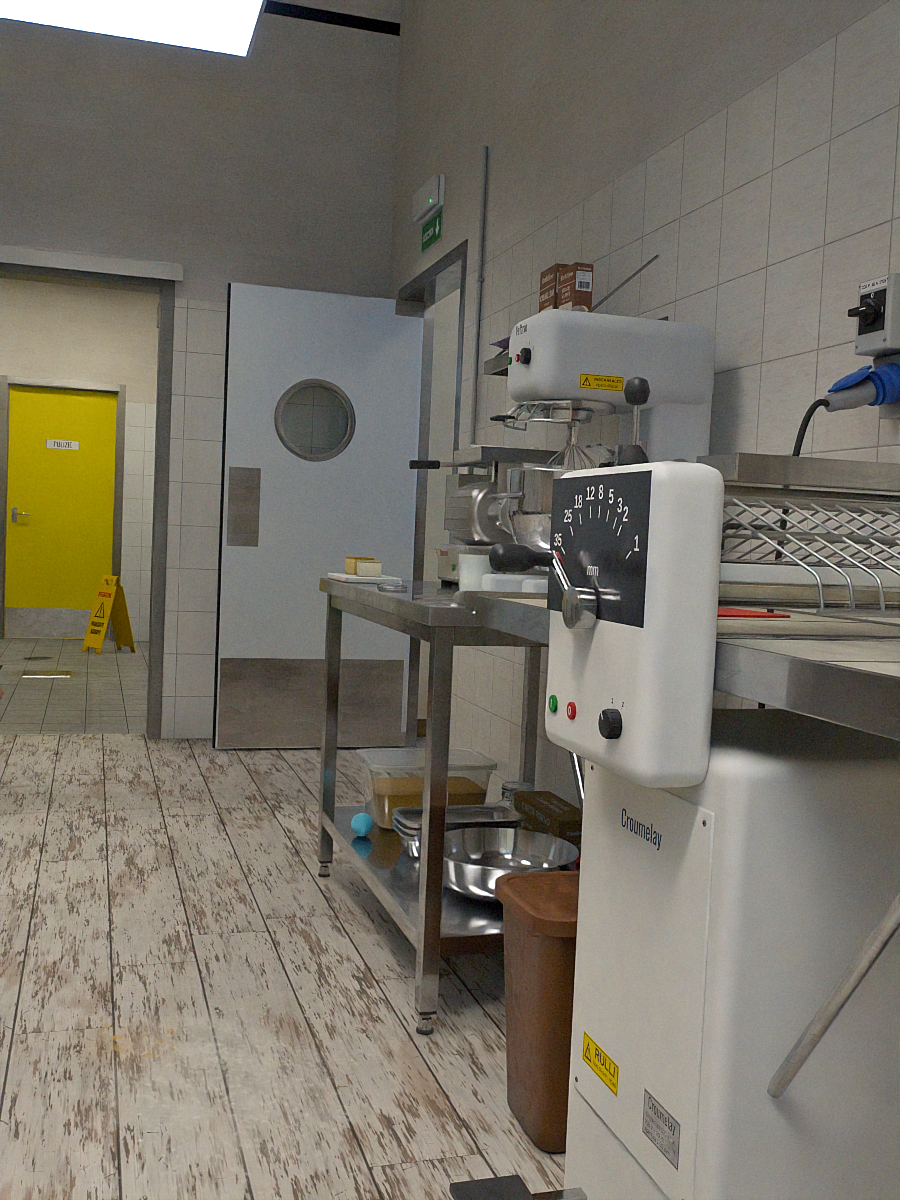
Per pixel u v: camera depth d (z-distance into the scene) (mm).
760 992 1250
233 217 5368
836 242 2203
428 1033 2341
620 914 1468
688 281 2754
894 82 2054
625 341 2420
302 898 3170
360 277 5557
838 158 2204
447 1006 2486
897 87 2046
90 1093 2041
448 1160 1874
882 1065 1303
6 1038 2242
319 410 5539
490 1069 2201
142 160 5237
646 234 2973
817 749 1342
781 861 1248
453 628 2302
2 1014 2349
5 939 2766
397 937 2897
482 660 4125
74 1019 2340
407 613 2421
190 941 2806
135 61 5202
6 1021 2317
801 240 2314
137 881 3256
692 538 1249
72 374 9497
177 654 5416
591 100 3333
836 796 1263
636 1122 1411
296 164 5437
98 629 8782
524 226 3834
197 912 3018
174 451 5355
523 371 2455
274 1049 2245
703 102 2708
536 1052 1901
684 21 2808
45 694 6624
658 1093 1360
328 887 3278
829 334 2217
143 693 6829
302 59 5415
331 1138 1926
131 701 6505
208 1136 1915
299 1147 1894
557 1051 1879
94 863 3409
